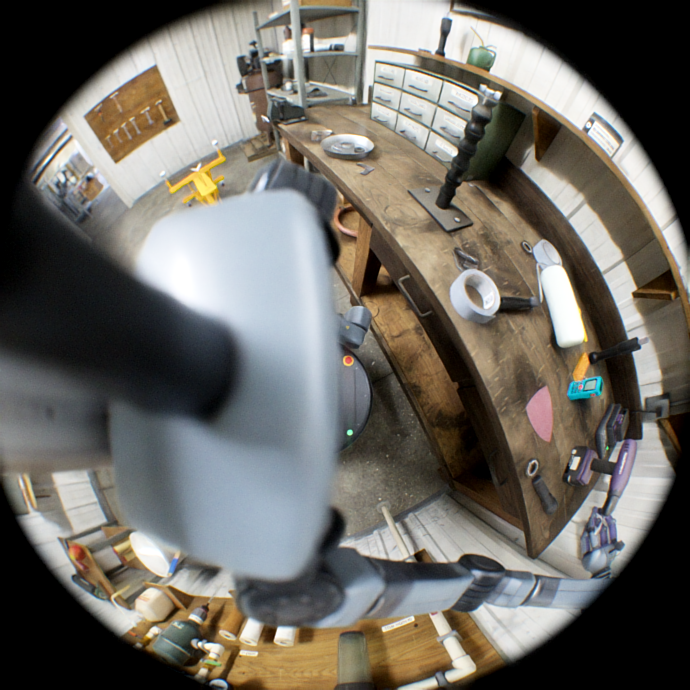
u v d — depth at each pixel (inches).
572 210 13.74
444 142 19.77
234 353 4.32
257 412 4.09
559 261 17.51
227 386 4.20
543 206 17.55
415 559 21.50
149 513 3.30
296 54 16.54
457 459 37.55
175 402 2.76
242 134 74.83
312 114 28.90
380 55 17.33
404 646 6.73
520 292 18.08
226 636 7.83
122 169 50.06
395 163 22.96
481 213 20.81
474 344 16.68
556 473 13.06
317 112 29.27
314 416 4.09
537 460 13.17
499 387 15.73
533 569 9.06
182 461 3.77
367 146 23.61
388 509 42.28
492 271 18.59
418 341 43.70
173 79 24.68
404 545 25.57
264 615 3.32
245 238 5.13
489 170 20.92
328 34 16.25
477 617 7.25
